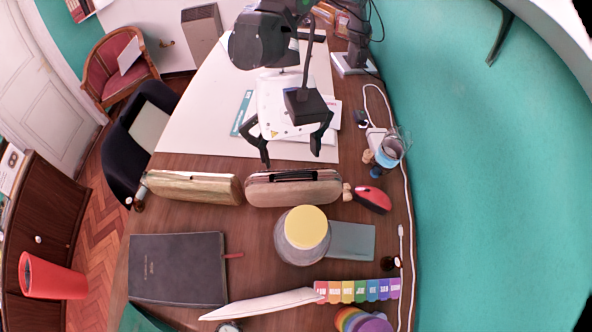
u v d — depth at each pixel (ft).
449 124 1.075
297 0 0.650
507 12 0.313
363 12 1.454
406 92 1.716
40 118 3.077
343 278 1.203
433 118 1.276
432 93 1.263
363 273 1.205
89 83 3.762
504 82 0.527
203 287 1.135
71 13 2.663
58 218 3.078
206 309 1.133
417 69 1.455
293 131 1.068
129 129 1.981
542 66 0.242
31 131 2.813
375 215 1.403
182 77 6.477
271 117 1.000
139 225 1.449
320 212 0.742
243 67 0.764
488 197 0.687
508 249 0.472
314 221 0.727
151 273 1.172
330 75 2.221
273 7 0.682
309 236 0.700
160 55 5.665
